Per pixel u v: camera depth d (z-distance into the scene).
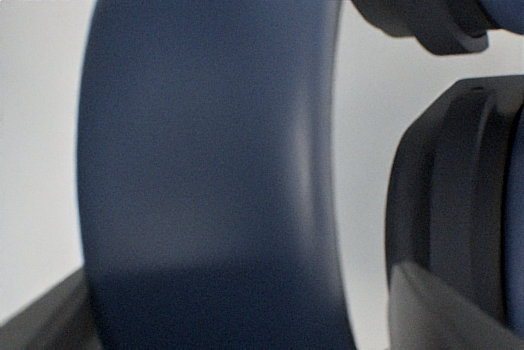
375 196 0.325
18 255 0.333
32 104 0.328
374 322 0.330
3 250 0.333
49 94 0.327
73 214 0.331
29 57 0.326
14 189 0.331
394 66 0.321
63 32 0.325
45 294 0.122
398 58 0.320
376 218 0.326
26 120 0.328
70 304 0.120
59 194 0.330
